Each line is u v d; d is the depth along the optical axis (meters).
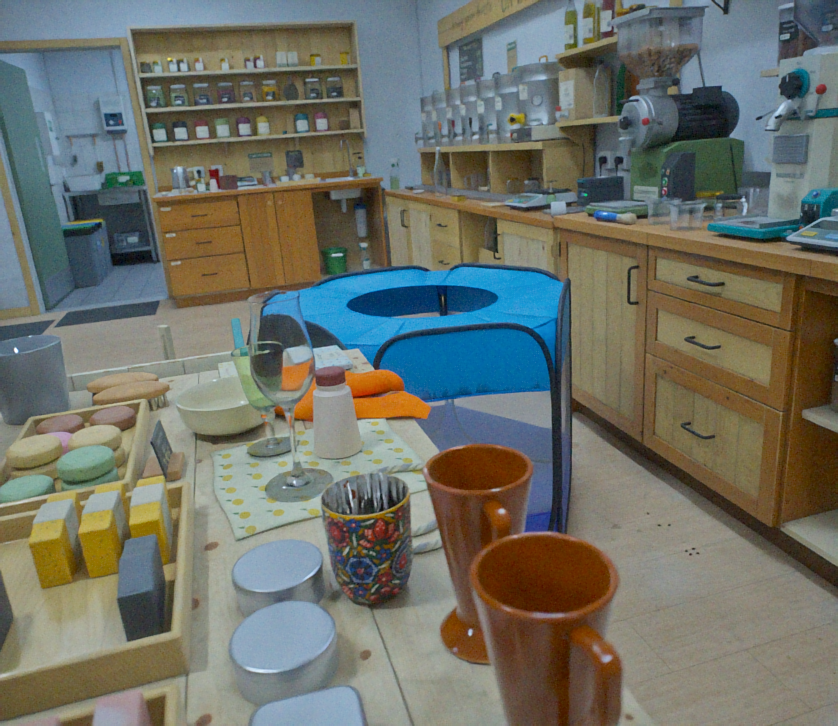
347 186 5.752
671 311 2.118
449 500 0.474
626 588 1.812
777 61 2.419
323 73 5.959
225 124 5.701
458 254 4.147
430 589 0.604
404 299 2.574
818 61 1.731
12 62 6.589
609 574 0.372
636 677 1.517
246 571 0.592
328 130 5.972
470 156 4.987
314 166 6.150
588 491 2.313
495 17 4.390
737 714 1.404
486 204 3.644
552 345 1.747
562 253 2.739
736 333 1.858
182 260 5.515
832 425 1.661
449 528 0.488
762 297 1.755
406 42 6.102
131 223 8.729
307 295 2.327
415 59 6.164
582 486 2.348
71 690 0.503
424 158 5.654
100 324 5.302
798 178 1.846
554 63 3.562
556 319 1.788
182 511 0.696
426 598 0.592
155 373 1.279
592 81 3.317
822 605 1.695
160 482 0.709
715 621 1.669
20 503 0.756
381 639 0.549
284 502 0.768
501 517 0.439
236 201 5.512
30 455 0.828
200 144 5.832
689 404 2.114
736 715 1.401
